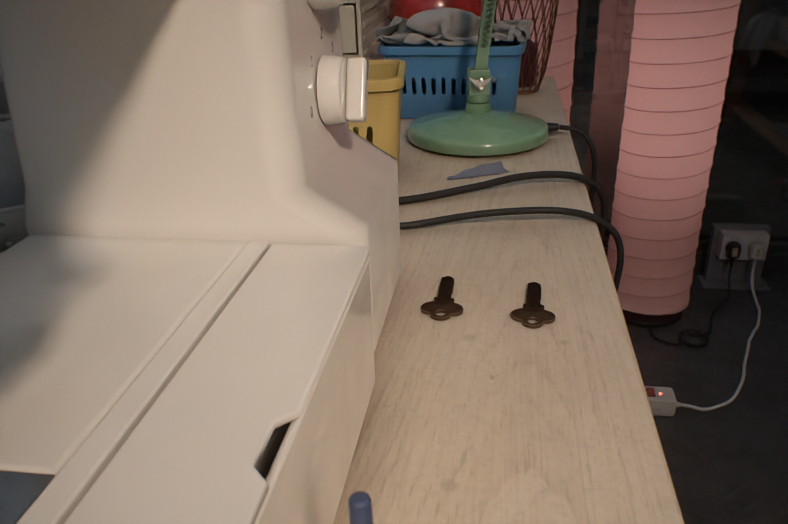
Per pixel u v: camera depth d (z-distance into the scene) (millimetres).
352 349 278
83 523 168
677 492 1271
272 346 237
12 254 314
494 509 271
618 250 537
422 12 784
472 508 271
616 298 420
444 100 812
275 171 304
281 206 310
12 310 266
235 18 276
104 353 236
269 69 286
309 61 320
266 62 285
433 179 629
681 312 1829
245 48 281
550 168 647
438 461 296
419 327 396
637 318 1805
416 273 458
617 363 358
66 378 223
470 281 446
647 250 1691
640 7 1518
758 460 1340
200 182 310
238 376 221
